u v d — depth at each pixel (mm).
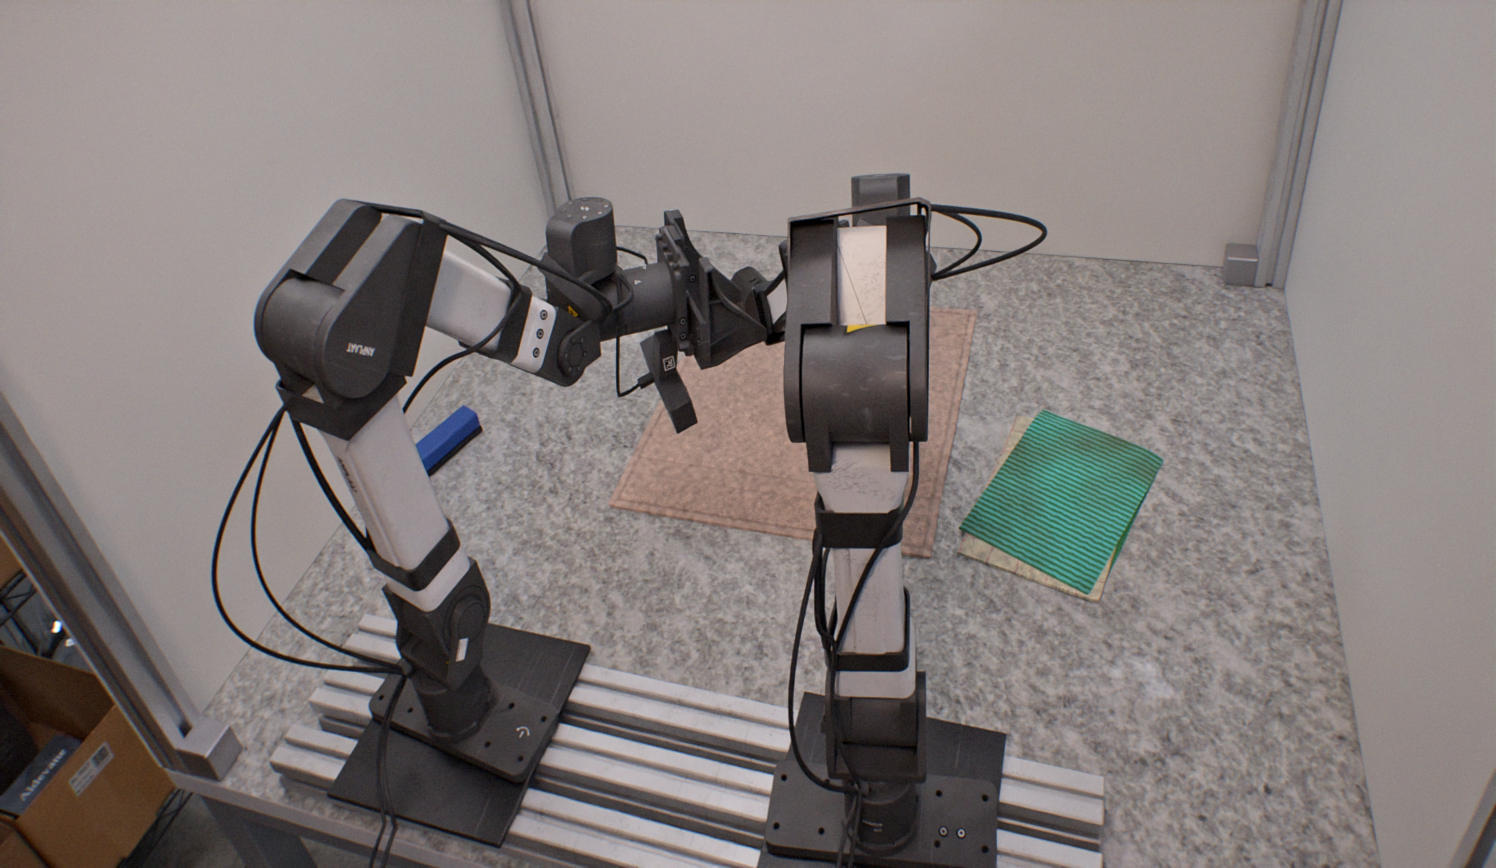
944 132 1440
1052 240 1476
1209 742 908
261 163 1094
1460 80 771
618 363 1020
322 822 974
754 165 1566
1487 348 682
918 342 598
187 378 1023
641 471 1256
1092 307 1387
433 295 800
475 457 1321
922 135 1453
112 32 918
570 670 994
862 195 886
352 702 1006
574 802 896
